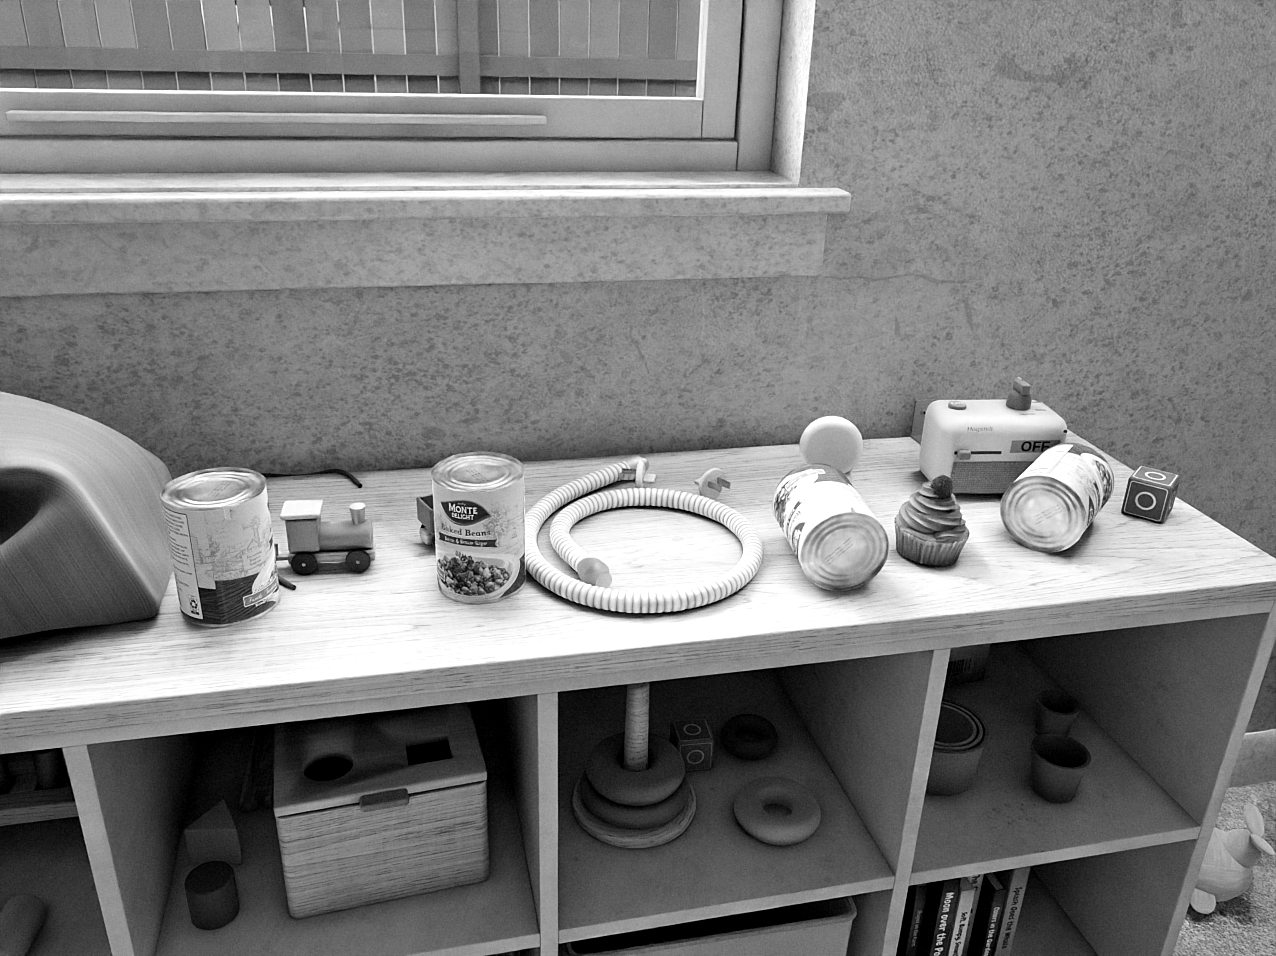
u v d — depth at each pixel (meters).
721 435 1.184
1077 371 1.258
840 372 1.186
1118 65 1.112
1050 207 1.161
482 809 0.927
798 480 0.934
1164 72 1.127
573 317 1.089
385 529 0.970
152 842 0.900
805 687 1.180
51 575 0.756
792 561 0.937
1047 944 1.250
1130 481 1.032
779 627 0.836
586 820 1.020
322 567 0.902
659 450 1.174
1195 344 1.281
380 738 0.948
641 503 1.023
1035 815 1.065
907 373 1.206
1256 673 0.984
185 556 0.790
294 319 1.026
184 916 0.917
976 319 1.197
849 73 1.051
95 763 0.758
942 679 0.898
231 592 0.804
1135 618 0.920
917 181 1.114
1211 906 1.365
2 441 0.781
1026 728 1.195
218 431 1.053
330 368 1.053
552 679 0.807
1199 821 1.060
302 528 0.873
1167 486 1.013
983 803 1.079
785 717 1.200
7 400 0.839
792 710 1.213
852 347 1.176
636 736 1.010
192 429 1.046
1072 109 1.120
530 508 1.019
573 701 1.216
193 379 1.027
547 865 0.882
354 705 0.776
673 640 0.815
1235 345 1.295
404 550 0.934
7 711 0.711
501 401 1.108
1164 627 1.091
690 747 1.095
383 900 0.935
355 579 0.885
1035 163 1.136
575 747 1.141
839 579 0.889
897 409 1.222
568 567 0.915
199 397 1.035
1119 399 1.288
